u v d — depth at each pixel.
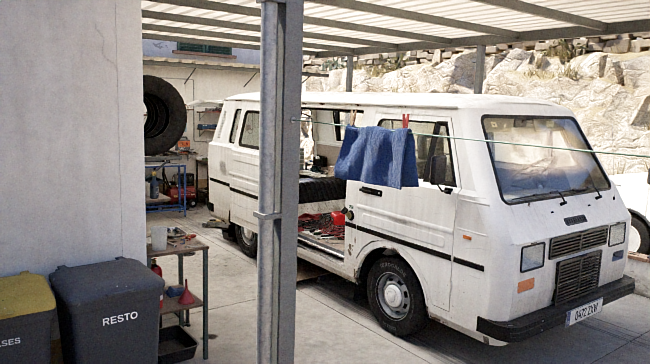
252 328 4.195
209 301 4.722
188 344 3.801
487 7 4.771
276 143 1.981
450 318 3.603
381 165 1.552
